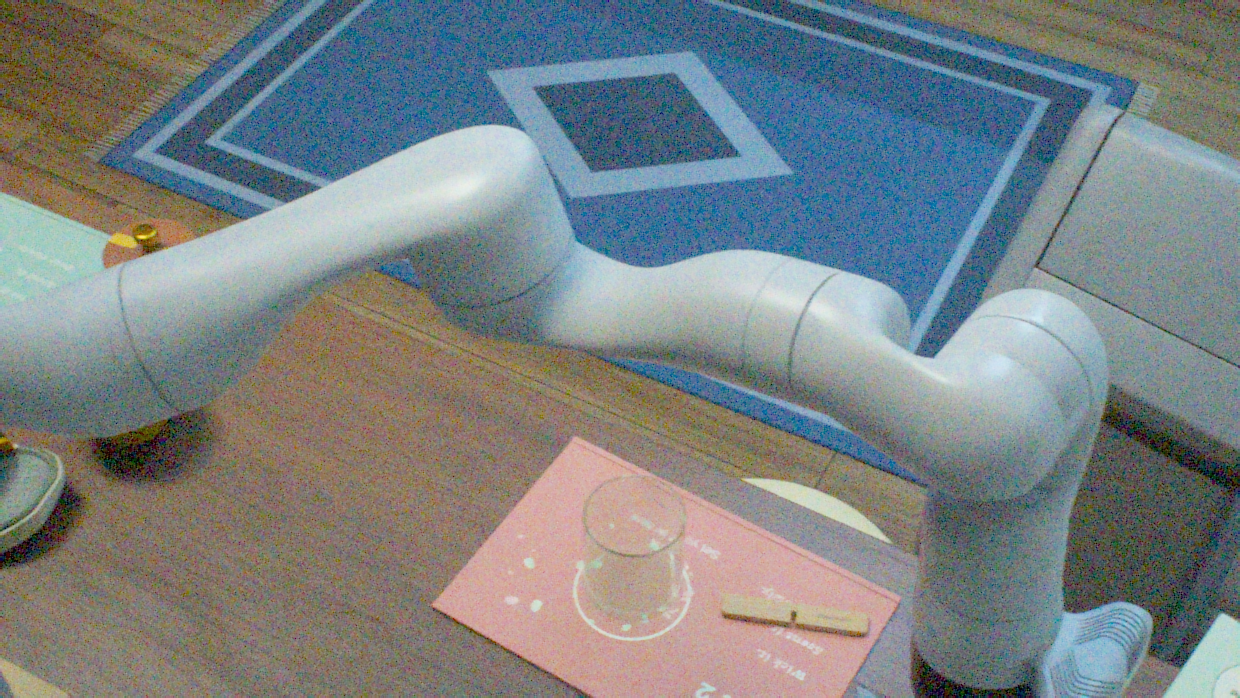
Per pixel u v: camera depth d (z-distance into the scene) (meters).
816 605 1.170
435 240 0.809
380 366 1.341
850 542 1.214
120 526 1.222
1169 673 1.134
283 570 1.194
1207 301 1.642
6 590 1.180
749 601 1.164
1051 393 0.660
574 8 3.289
